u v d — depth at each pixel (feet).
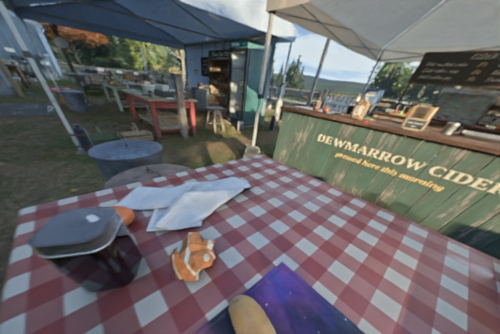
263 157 2.078
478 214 4.156
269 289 0.747
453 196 4.355
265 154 9.177
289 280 0.790
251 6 8.298
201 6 7.138
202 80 19.407
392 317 0.699
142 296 0.680
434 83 9.551
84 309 0.627
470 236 4.393
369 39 9.326
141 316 0.625
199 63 18.690
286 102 19.407
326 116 5.733
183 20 14.021
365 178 5.699
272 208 1.240
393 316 0.702
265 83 13.237
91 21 14.632
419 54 9.812
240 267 0.825
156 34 17.584
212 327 0.615
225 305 0.680
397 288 0.807
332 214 1.245
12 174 5.553
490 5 6.671
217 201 1.183
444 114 8.725
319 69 14.980
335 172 6.371
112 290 0.689
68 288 0.680
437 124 8.713
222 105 16.659
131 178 2.754
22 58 31.993
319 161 6.677
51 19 13.401
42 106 13.944
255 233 1.019
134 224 0.993
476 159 3.877
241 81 12.032
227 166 1.770
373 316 0.696
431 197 4.668
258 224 1.087
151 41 17.635
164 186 1.353
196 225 1.007
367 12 6.930
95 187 5.369
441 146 4.195
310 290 0.760
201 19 13.046
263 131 13.647
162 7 13.047
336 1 6.108
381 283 0.821
